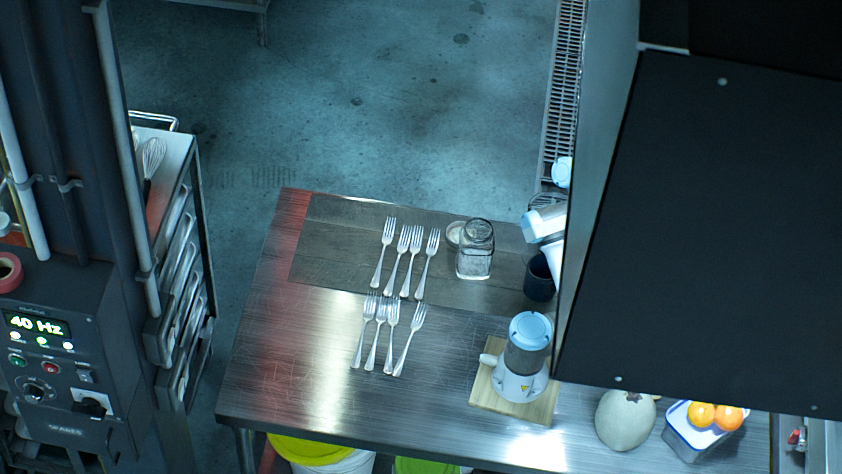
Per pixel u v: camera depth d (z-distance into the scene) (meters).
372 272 2.840
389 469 3.113
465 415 2.613
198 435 3.314
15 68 1.418
